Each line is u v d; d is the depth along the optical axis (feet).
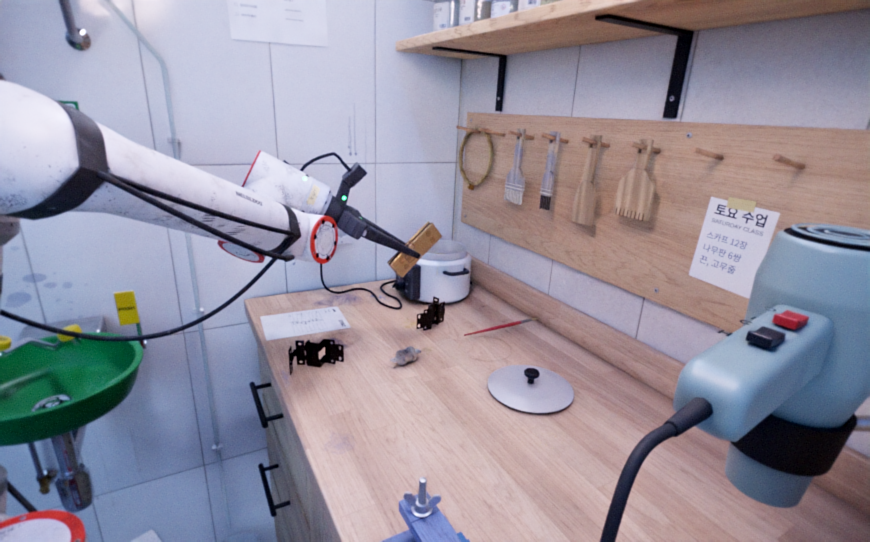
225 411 4.124
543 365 3.027
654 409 2.620
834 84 1.925
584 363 3.077
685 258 2.534
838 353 0.944
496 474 2.091
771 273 1.023
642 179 2.546
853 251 0.906
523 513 1.893
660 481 2.096
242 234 1.995
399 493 1.962
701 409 0.720
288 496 3.442
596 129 2.947
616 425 2.467
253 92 3.457
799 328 0.881
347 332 3.345
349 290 4.087
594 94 2.997
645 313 2.871
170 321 3.670
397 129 4.088
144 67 3.099
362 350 3.106
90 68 2.969
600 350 3.145
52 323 3.263
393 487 1.992
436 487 2.003
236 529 4.557
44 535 1.471
